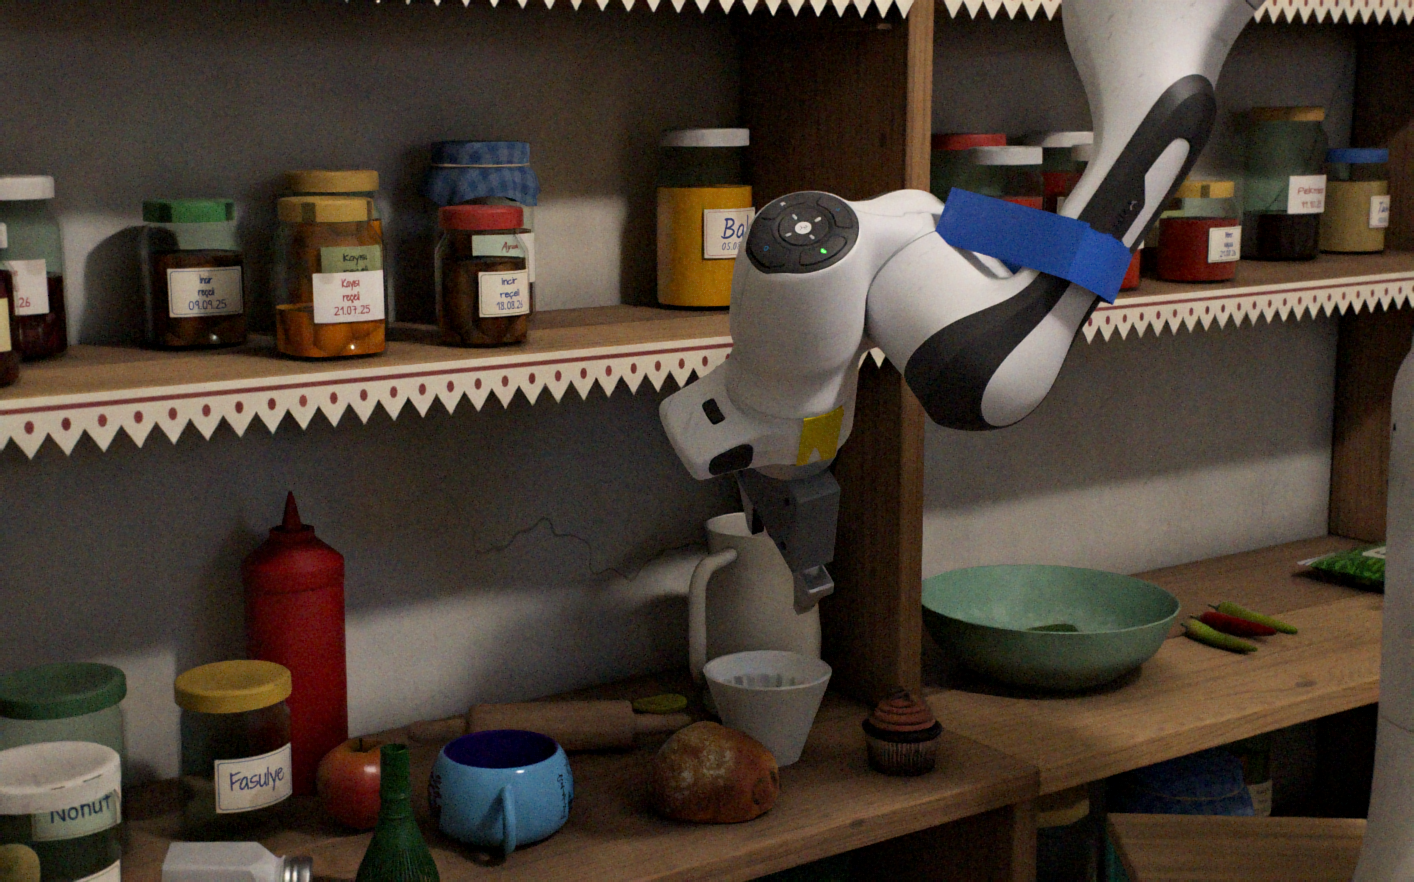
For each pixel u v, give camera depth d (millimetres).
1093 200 1141
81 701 1335
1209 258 1872
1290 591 2114
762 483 1343
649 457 1784
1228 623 1939
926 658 1860
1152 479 2195
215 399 1269
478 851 1390
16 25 1408
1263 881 1299
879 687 1699
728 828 1430
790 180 1732
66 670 1395
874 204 1211
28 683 1365
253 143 1520
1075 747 1607
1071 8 1163
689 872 1363
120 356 1390
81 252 1456
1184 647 1897
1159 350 2171
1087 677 1718
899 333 1196
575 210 1700
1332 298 1937
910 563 1665
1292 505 2347
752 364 1214
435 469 1655
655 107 1733
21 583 1466
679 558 1821
